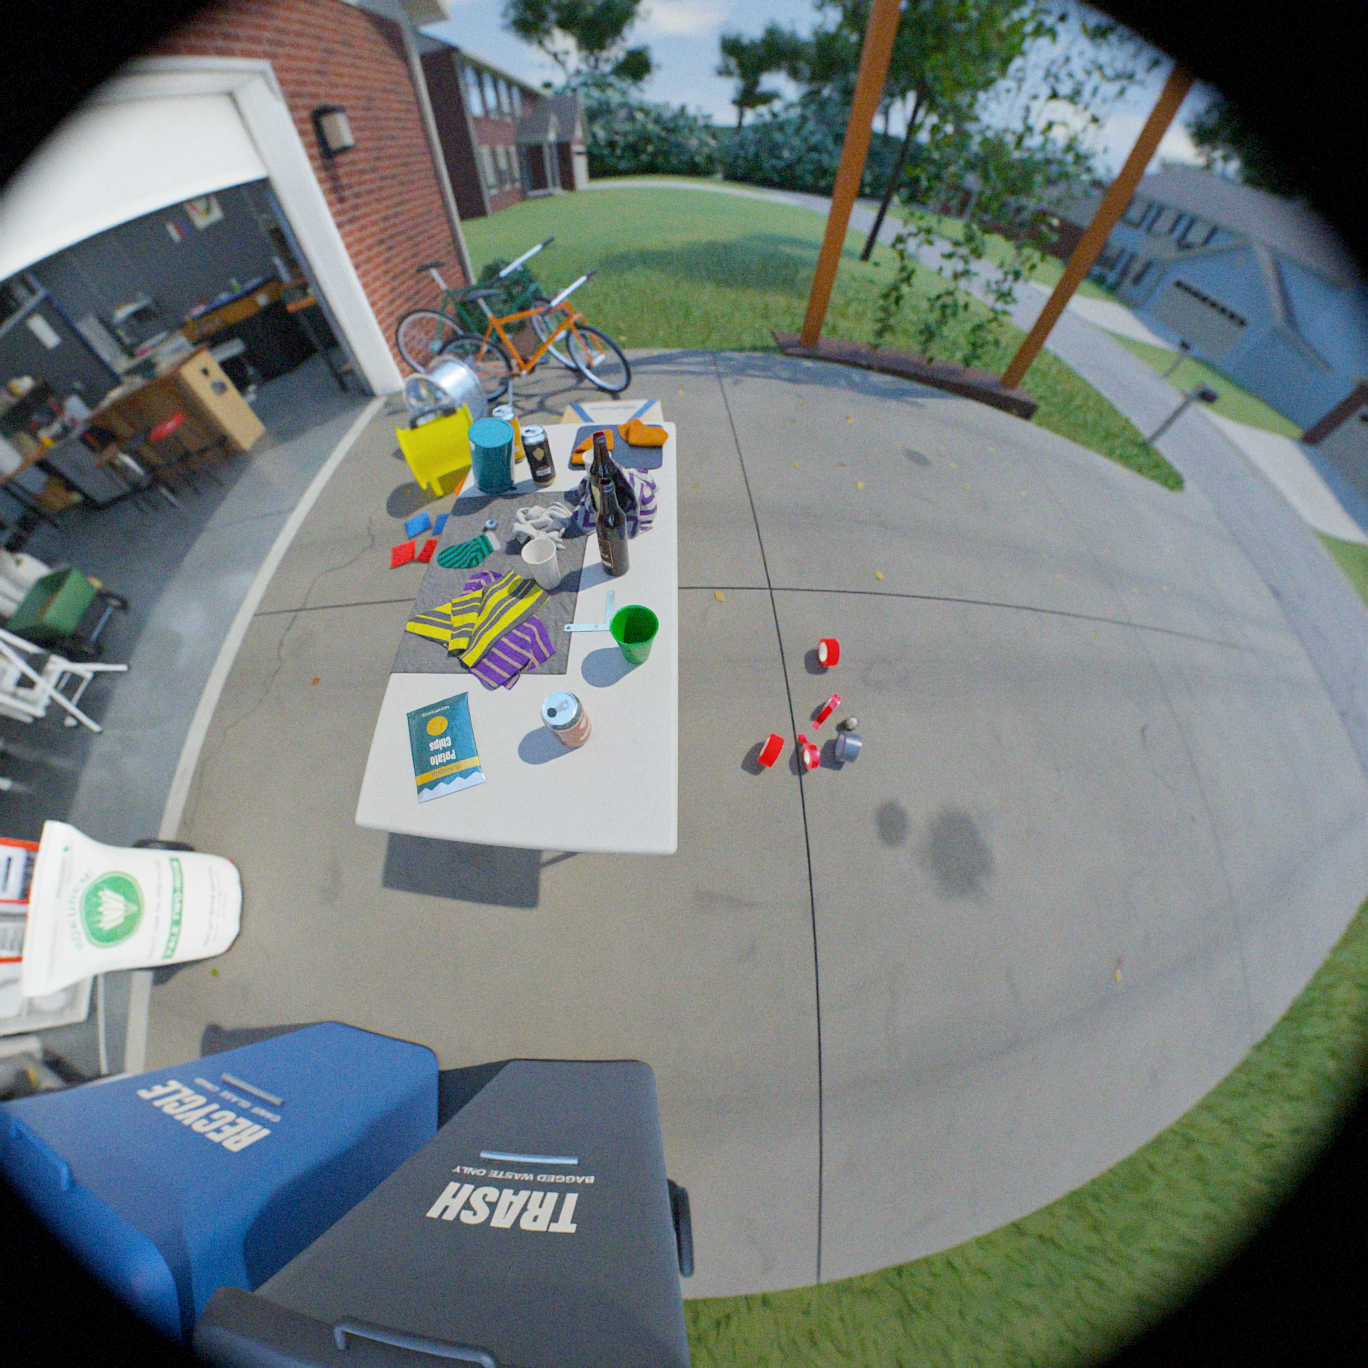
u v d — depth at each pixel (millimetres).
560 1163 510
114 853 724
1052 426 3204
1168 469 3639
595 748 689
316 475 2254
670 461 1020
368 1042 904
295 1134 441
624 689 735
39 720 1429
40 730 1398
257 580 1844
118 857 729
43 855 551
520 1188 438
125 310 2234
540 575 779
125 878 721
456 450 1850
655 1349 176
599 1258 304
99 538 2258
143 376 1627
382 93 1358
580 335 2091
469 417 1777
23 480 2338
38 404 1475
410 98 1614
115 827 1201
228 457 2552
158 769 1347
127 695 1521
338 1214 402
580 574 848
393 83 1390
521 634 766
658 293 3736
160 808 1266
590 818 639
